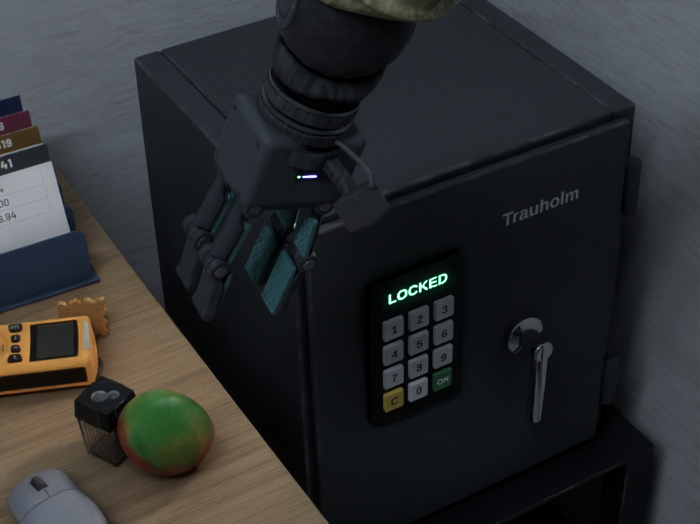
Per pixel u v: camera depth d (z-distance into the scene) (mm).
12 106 1404
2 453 1202
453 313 1380
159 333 1323
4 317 1345
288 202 967
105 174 1608
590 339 1539
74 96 1533
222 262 985
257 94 953
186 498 1160
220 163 970
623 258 1651
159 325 1332
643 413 1720
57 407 1247
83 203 1489
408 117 1380
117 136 1590
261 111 938
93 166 1594
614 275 1521
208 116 1389
